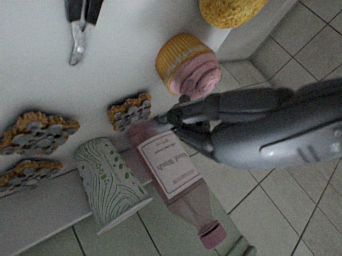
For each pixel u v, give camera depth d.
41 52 0.125
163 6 0.148
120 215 0.209
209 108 0.118
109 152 0.254
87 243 0.277
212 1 0.145
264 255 0.389
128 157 0.350
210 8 0.150
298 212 0.500
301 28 0.776
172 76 0.180
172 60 0.176
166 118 0.141
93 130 0.239
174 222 0.347
